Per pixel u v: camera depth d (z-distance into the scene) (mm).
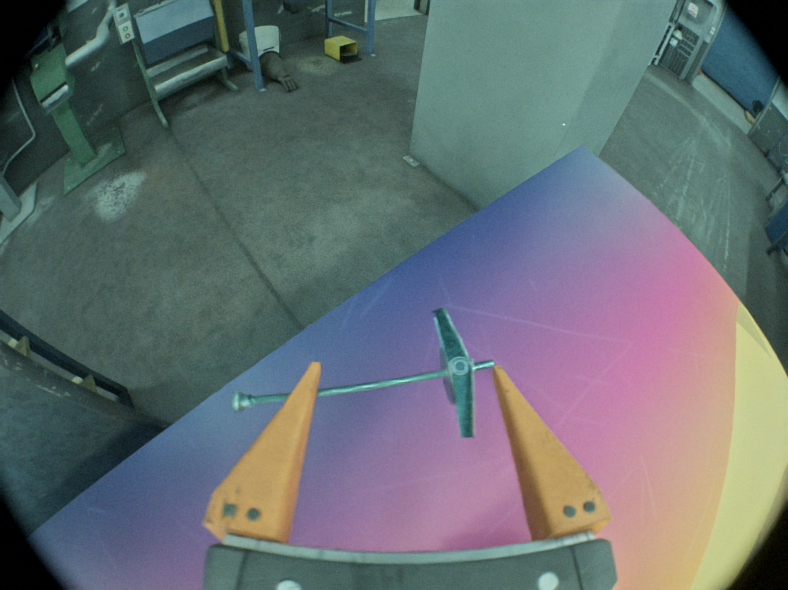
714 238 1562
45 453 281
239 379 287
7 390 190
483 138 1132
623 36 609
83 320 992
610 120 1120
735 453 268
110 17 983
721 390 313
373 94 1801
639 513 243
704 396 308
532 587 63
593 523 81
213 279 1134
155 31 1134
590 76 691
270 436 112
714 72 4991
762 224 1843
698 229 1570
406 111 1725
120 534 195
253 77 1885
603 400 303
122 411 373
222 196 1328
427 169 1482
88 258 1126
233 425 267
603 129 1140
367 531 235
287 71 1758
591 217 429
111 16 988
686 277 399
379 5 2950
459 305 343
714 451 272
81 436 335
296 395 134
